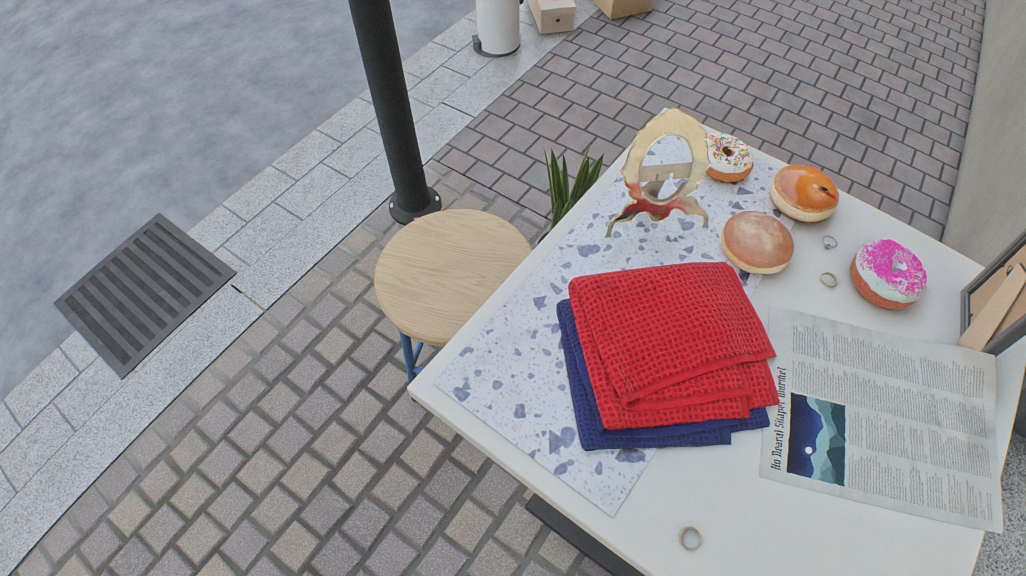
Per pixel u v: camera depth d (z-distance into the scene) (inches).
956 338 24.46
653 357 22.72
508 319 25.56
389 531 48.30
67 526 48.09
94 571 46.14
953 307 25.38
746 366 23.39
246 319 60.27
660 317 23.55
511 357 24.49
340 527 48.54
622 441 21.88
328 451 52.09
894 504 20.55
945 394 22.94
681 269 24.86
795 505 20.78
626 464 21.83
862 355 24.13
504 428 22.75
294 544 47.60
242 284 62.83
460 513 48.87
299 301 61.52
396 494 49.83
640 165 25.56
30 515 48.52
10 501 49.19
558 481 21.61
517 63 84.01
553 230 28.44
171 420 54.01
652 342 22.92
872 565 19.40
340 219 67.75
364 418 53.86
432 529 48.16
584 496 21.21
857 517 20.40
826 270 26.72
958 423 22.18
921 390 23.10
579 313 24.01
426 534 47.93
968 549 19.39
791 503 20.83
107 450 52.26
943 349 23.79
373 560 46.82
